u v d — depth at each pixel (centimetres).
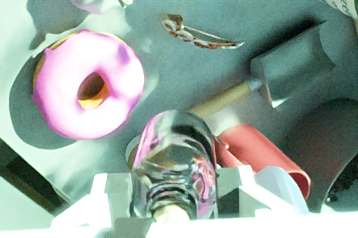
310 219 17.0
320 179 62.0
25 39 45.5
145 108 55.3
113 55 45.8
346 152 60.4
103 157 56.0
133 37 50.3
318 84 66.1
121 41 47.2
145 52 51.8
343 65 66.5
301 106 66.7
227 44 53.4
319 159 62.8
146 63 52.5
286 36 59.5
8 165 132.1
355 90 70.2
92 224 20.1
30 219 76.6
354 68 67.8
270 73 60.5
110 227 17.3
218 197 20.7
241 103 61.5
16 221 75.6
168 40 52.4
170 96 56.1
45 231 17.3
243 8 54.7
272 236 16.3
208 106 56.2
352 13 45.2
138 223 17.2
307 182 58.7
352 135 61.6
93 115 48.7
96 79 50.8
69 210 19.6
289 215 18.4
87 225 18.6
